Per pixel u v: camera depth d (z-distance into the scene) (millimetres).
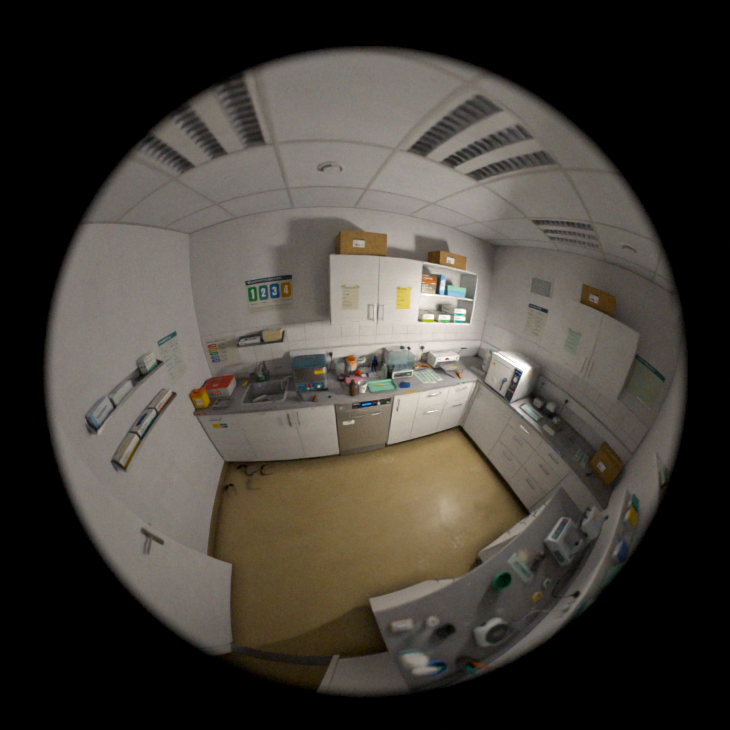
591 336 753
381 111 201
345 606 639
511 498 1393
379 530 1329
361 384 1805
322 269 1636
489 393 1901
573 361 983
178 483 811
